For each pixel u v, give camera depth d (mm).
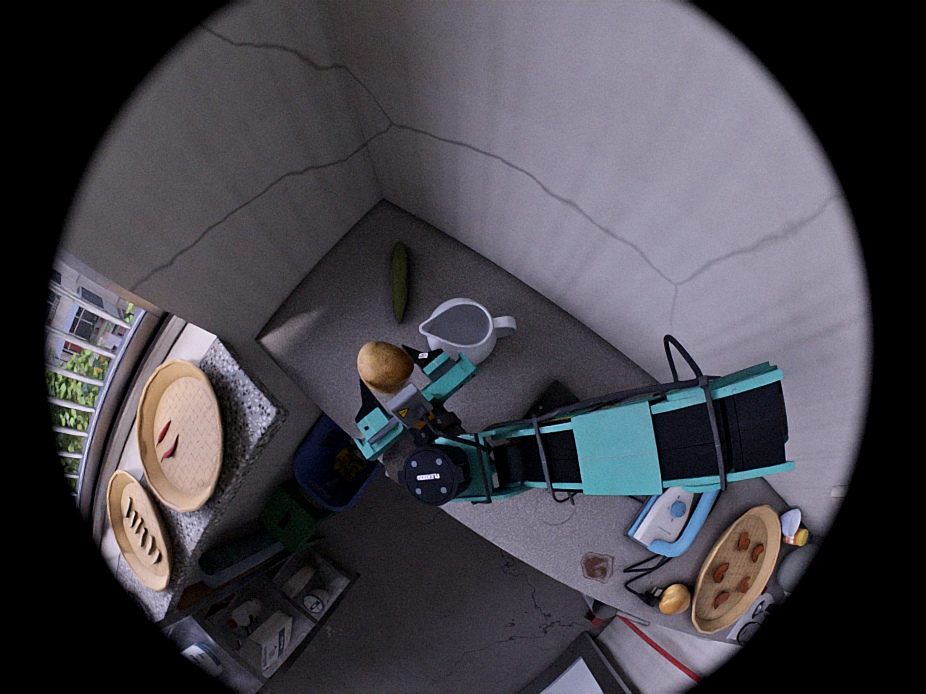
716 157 178
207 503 393
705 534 457
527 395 552
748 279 245
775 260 198
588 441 228
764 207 172
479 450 287
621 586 440
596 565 458
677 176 227
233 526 909
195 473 402
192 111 204
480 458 285
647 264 355
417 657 1014
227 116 254
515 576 1158
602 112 225
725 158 172
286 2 174
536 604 1109
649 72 157
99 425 343
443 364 402
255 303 534
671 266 327
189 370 441
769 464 106
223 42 162
